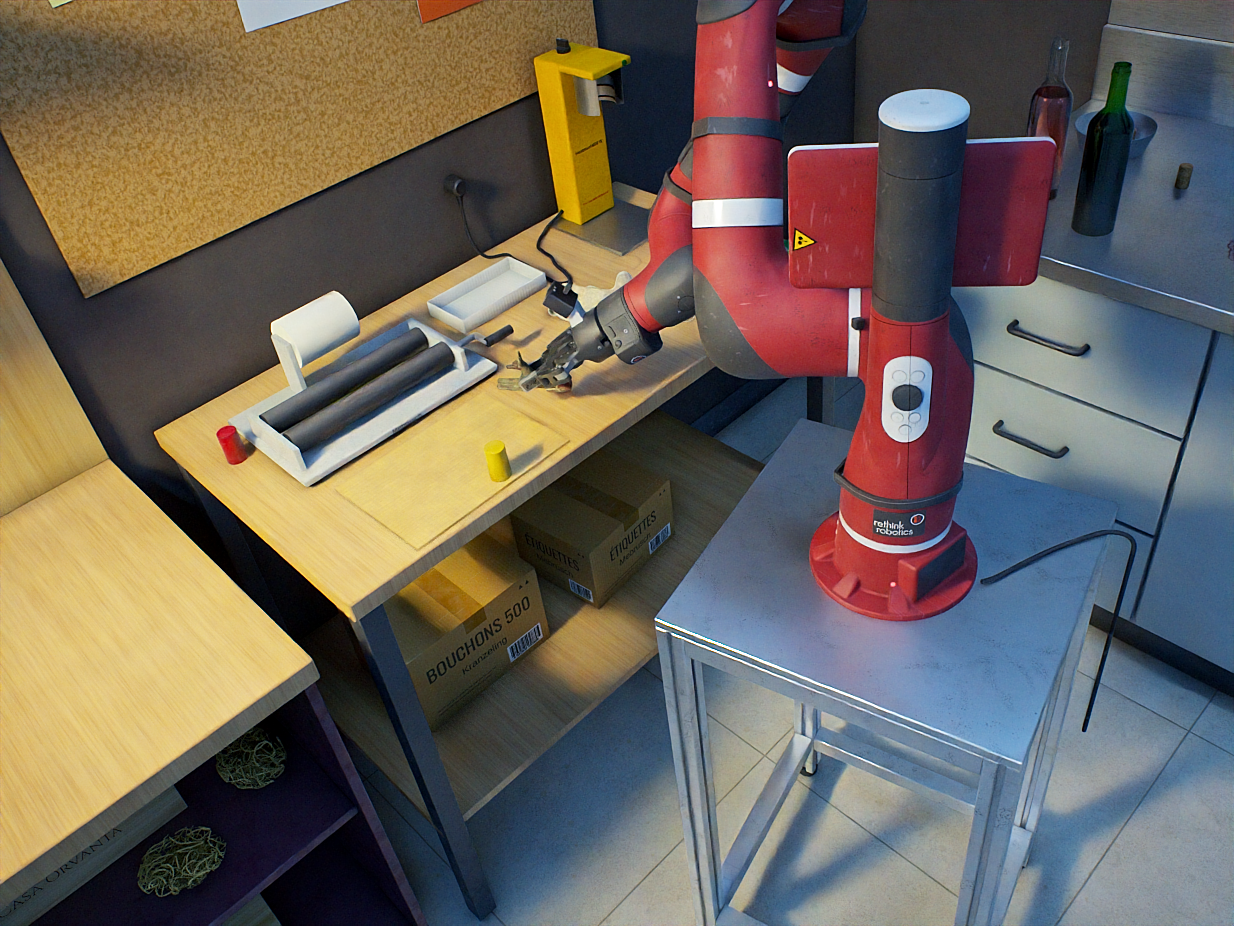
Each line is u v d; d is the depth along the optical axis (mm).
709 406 2936
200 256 1721
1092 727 2146
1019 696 1182
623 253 2044
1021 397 2093
